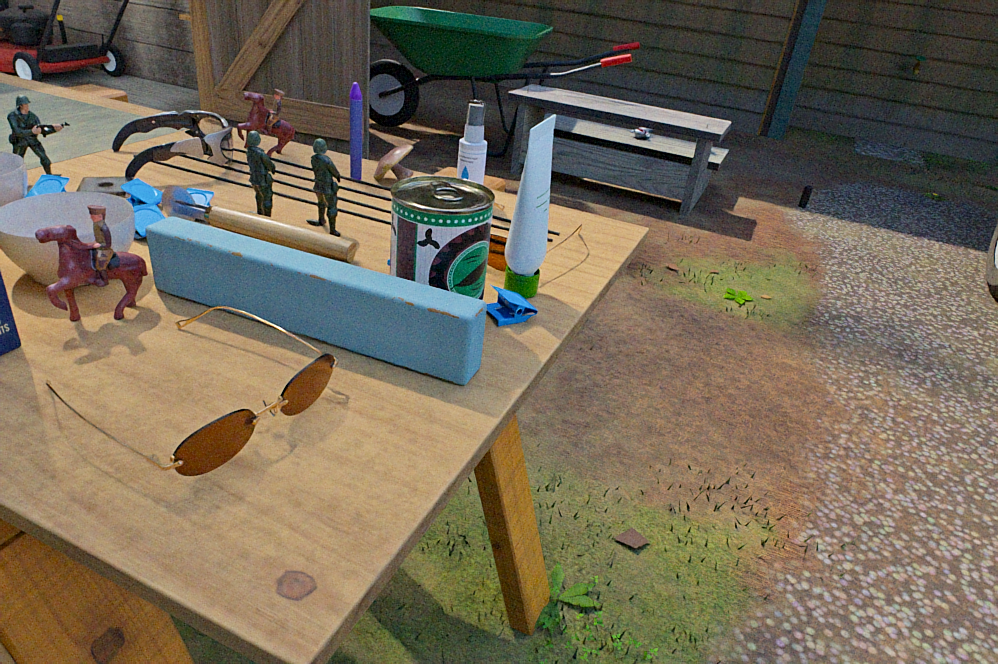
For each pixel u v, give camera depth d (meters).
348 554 0.331
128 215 0.558
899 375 1.878
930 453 1.579
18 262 0.501
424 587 1.127
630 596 1.150
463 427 0.424
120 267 0.479
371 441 0.405
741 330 2.016
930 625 1.153
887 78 4.362
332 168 0.630
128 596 0.446
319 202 0.662
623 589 1.162
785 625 1.127
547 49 4.655
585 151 2.915
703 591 1.173
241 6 2.672
